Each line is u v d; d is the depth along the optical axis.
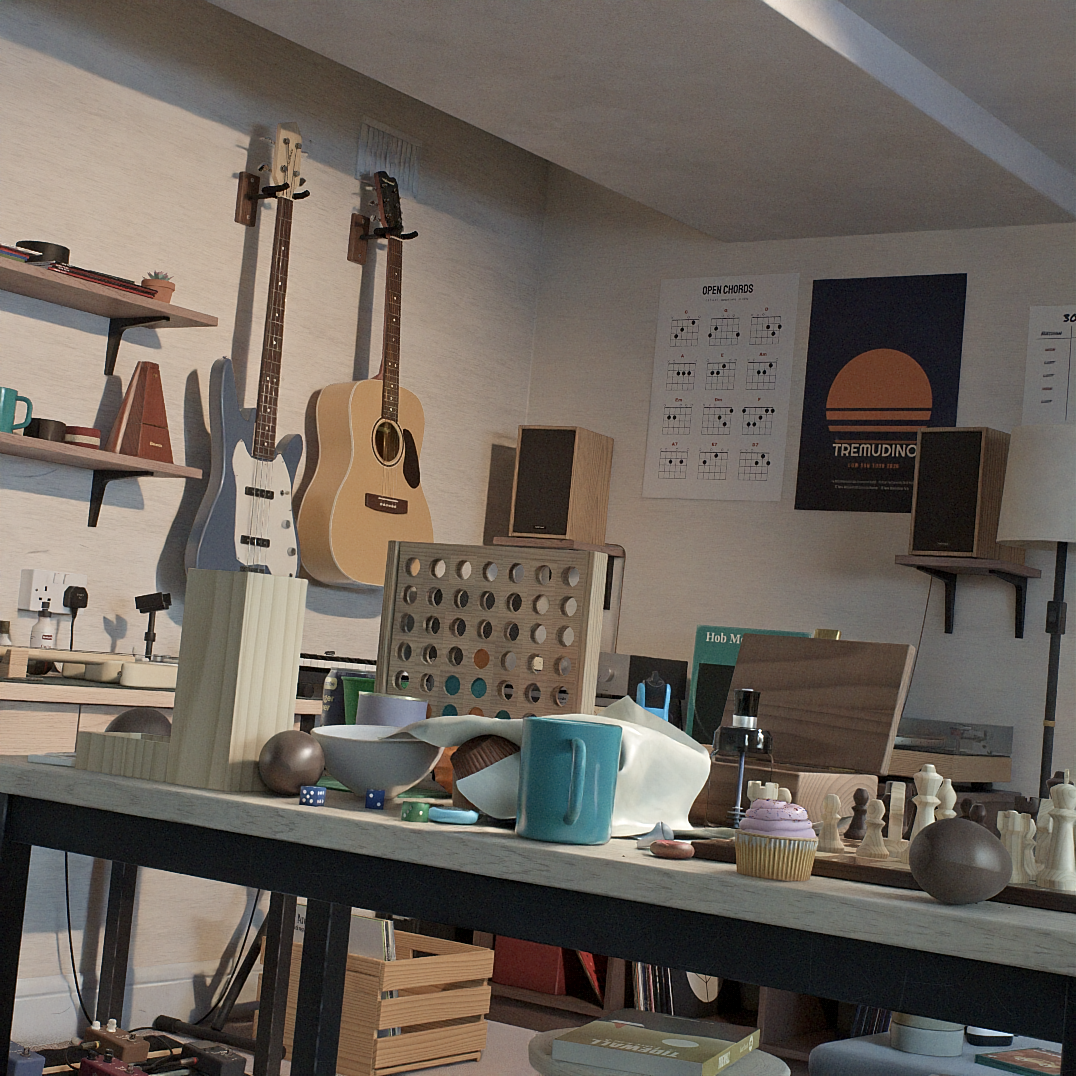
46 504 4.071
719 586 5.045
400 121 4.970
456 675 2.106
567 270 5.438
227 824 1.679
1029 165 4.302
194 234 4.392
